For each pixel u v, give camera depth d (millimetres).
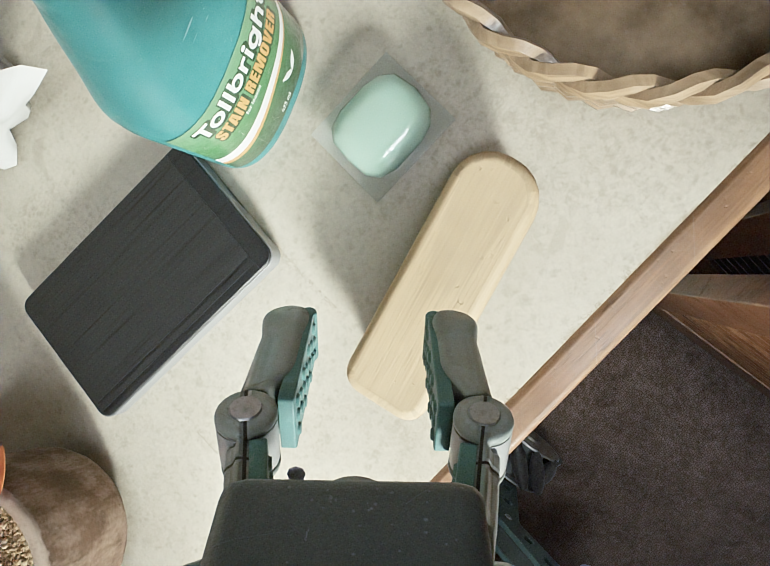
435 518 70
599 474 1145
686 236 283
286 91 302
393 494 73
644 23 285
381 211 311
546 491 1163
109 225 325
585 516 1148
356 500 72
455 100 305
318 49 320
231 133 277
